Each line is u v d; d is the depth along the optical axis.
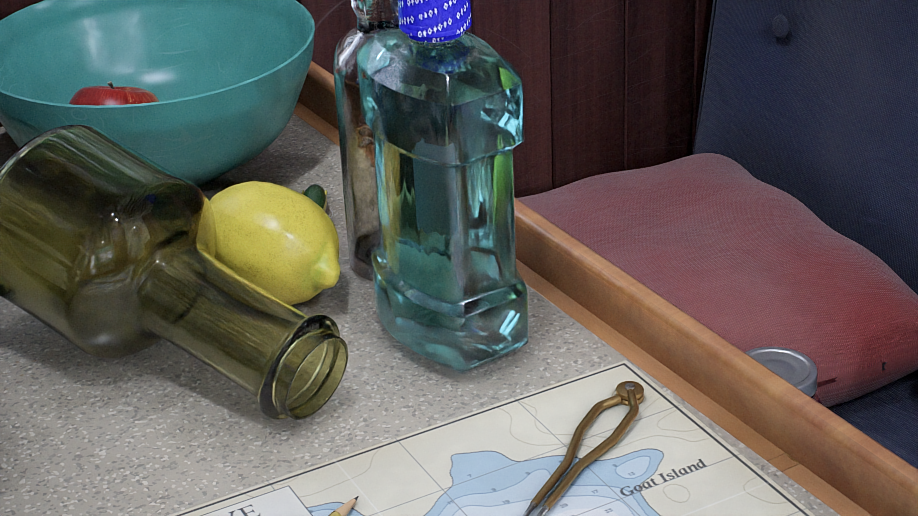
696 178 1.555
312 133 1.335
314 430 0.988
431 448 0.968
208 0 1.352
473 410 1.000
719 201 1.506
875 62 1.516
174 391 1.029
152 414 1.009
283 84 1.202
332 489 0.938
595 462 0.950
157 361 1.059
